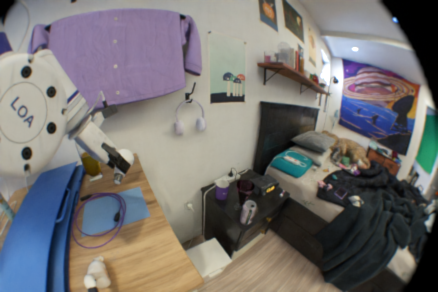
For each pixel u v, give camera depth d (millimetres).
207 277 698
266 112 904
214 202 804
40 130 64
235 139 933
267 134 984
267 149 1099
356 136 1727
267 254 950
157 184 753
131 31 323
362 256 353
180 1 384
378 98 1024
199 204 1012
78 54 268
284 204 965
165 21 358
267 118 912
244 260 934
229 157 973
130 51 358
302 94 1263
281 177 998
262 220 734
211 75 649
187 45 519
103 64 334
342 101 1803
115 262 189
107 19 256
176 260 208
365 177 771
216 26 528
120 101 424
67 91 167
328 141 1024
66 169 396
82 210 287
